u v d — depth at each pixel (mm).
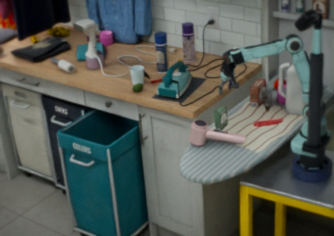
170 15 3777
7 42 4127
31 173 4416
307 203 2584
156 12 3831
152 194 3566
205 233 3457
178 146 3307
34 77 3770
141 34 3839
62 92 3671
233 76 2605
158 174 3483
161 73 3515
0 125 4217
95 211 3555
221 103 3283
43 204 4116
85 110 3690
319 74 2407
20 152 4308
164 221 3600
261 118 2993
